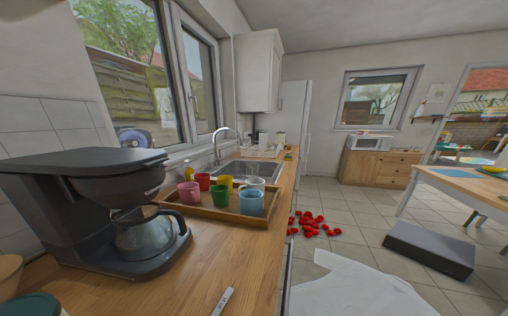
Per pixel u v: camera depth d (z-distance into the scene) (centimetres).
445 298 102.6
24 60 40.1
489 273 118.4
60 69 46.0
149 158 32.2
